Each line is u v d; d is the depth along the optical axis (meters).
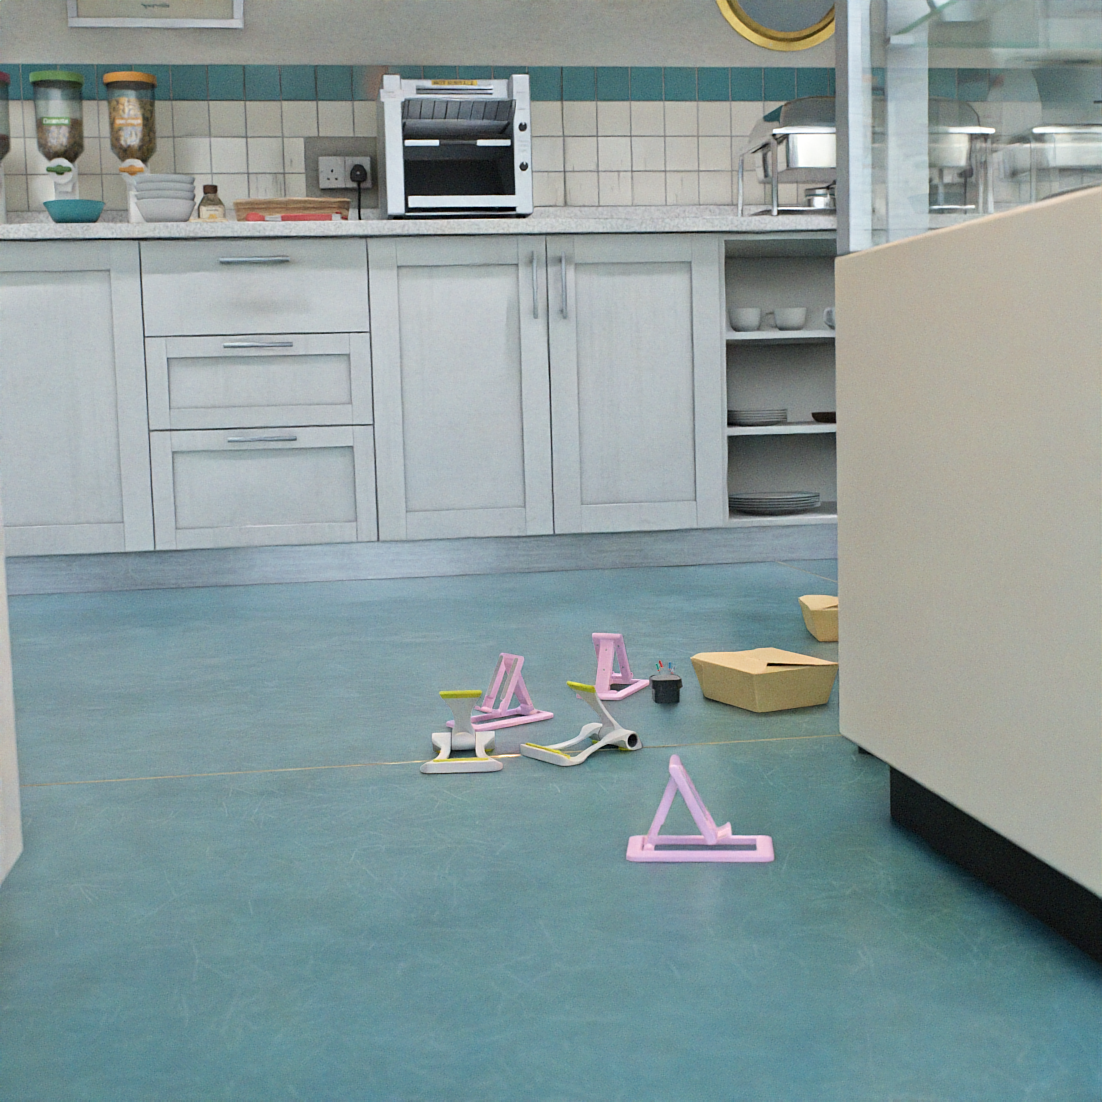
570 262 3.983
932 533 1.442
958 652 1.395
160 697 2.492
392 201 4.025
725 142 4.615
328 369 3.922
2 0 4.276
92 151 4.344
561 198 4.556
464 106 4.208
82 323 3.821
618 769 1.934
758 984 1.224
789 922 1.364
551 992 1.219
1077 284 1.152
